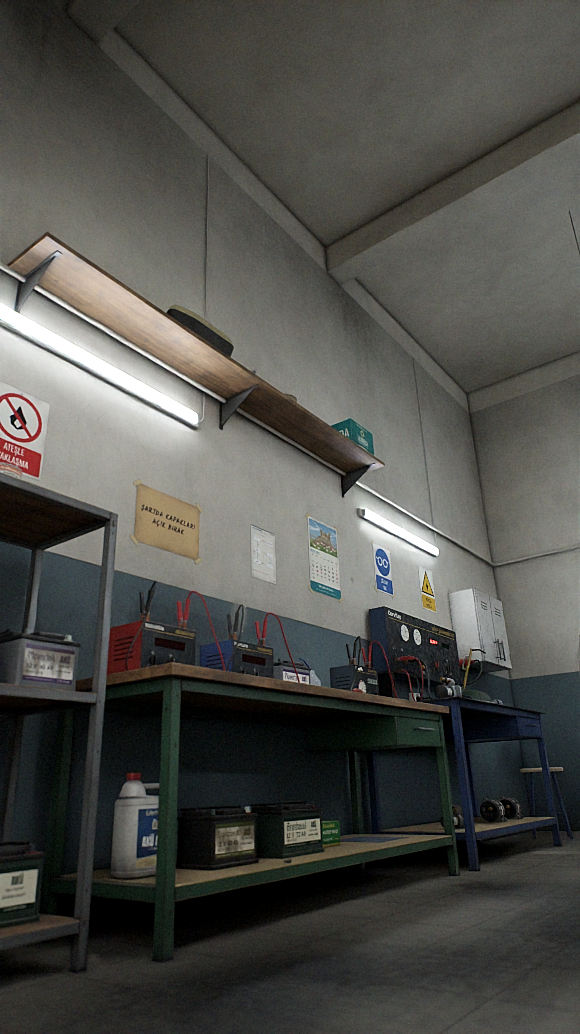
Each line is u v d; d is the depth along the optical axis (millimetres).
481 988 1469
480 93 4175
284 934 2076
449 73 4051
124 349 3165
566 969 1590
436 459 6150
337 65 3983
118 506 2888
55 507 2125
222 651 2751
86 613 2615
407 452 5637
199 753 2906
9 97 2976
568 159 4354
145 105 3812
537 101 4237
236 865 2292
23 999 1508
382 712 3034
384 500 5041
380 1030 1242
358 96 4167
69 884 2089
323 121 4316
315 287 5005
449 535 5934
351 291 5537
